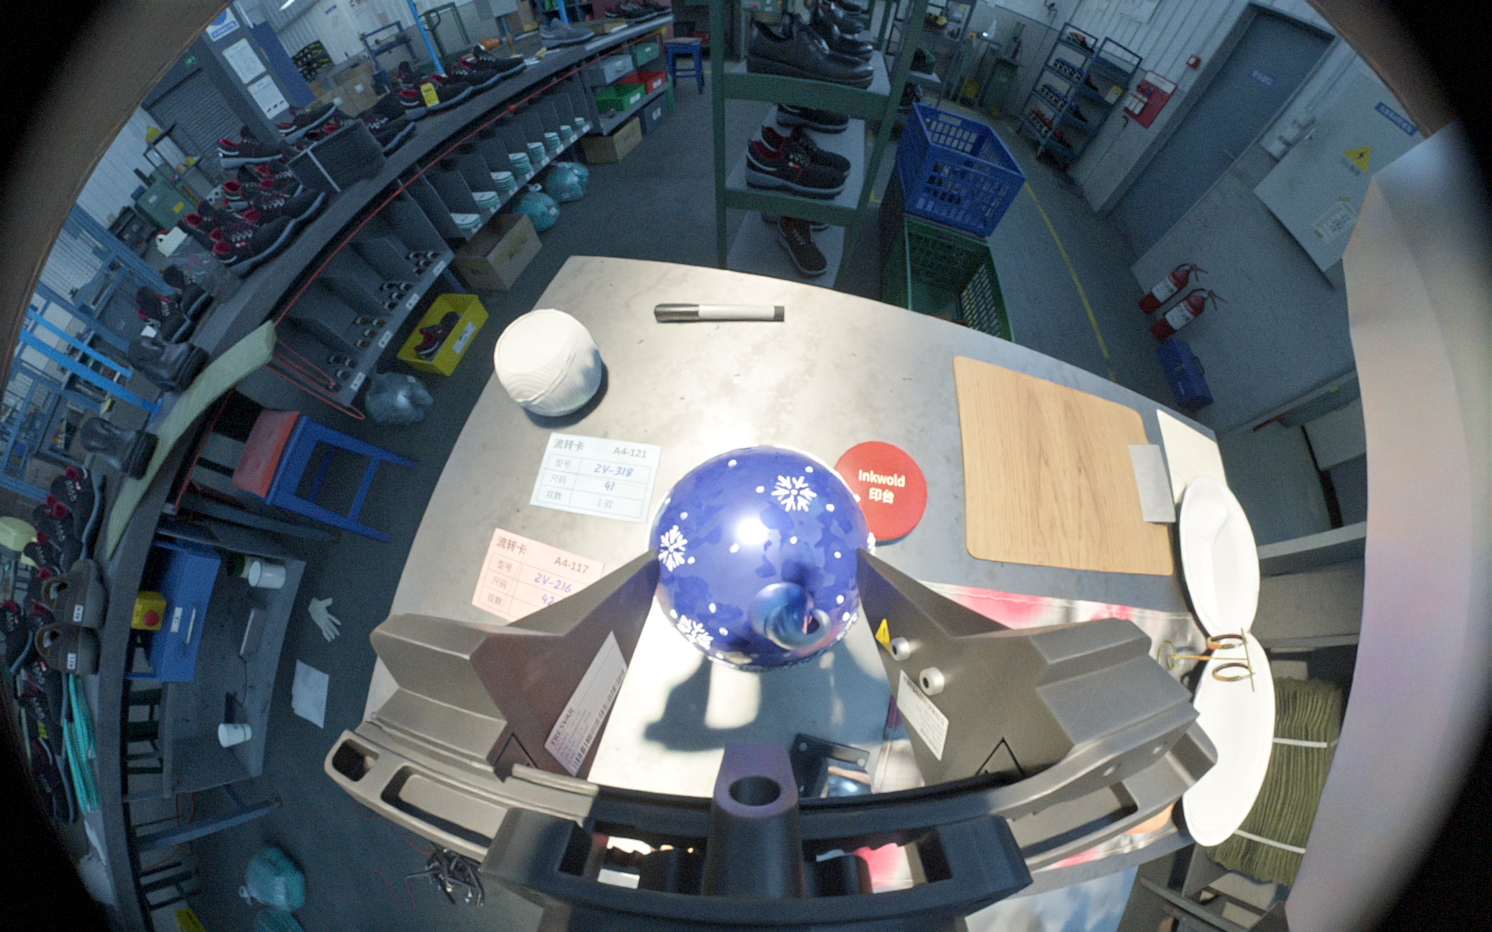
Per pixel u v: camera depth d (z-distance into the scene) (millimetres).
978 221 1118
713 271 385
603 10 1753
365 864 489
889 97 524
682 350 340
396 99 792
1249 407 950
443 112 763
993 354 355
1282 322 742
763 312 344
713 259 1451
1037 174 2218
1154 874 468
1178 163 1243
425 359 1170
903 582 90
